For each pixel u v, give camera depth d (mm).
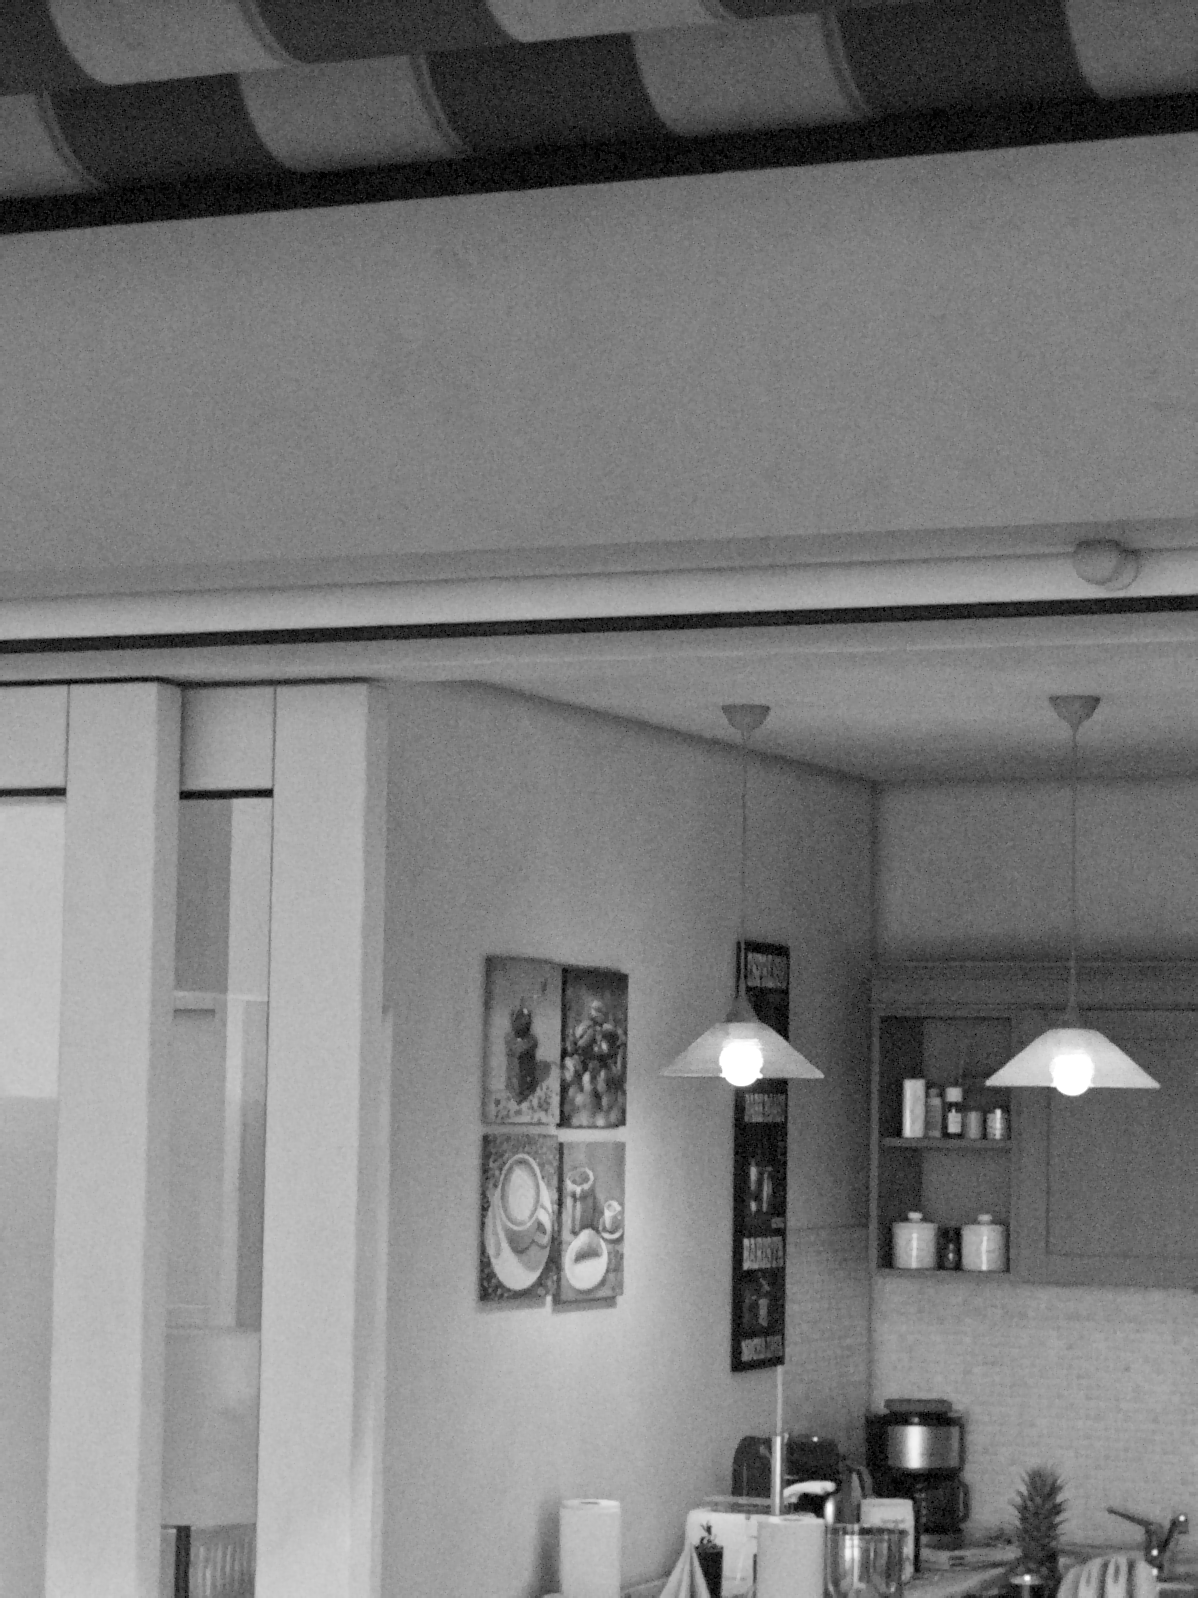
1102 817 8833
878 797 9052
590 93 1811
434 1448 6850
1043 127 1918
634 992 7715
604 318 1824
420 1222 6813
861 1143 8932
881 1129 8660
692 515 1835
